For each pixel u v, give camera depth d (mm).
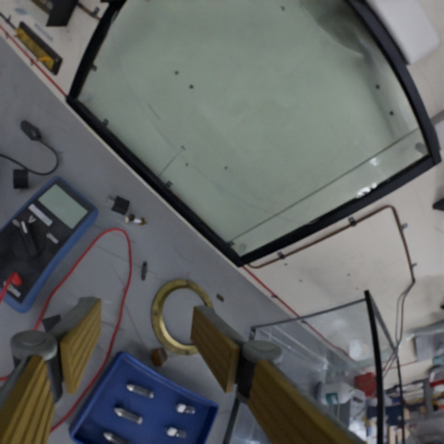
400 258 308
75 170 282
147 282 294
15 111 221
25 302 143
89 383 167
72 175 275
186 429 203
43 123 260
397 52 114
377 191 212
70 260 226
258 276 446
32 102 251
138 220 317
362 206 231
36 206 189
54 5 143
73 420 126
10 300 131
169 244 358
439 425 1584
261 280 452
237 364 73
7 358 116
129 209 330
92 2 174
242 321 391
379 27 107
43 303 178
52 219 200
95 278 240
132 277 280
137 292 275
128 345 228
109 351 204
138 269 293
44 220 192
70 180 269
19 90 233
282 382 50
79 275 226
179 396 228
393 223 275
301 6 123
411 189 232
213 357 85
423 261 292
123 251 289
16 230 158
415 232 267
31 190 216
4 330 129
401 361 598
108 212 298
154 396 207
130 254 292
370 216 277
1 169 186
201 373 275
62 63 248
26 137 229
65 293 203
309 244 349
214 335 88
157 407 200
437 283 308
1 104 200
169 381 217
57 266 209
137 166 292
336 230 319
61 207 214
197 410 231
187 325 305
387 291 368
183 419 210
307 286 424
